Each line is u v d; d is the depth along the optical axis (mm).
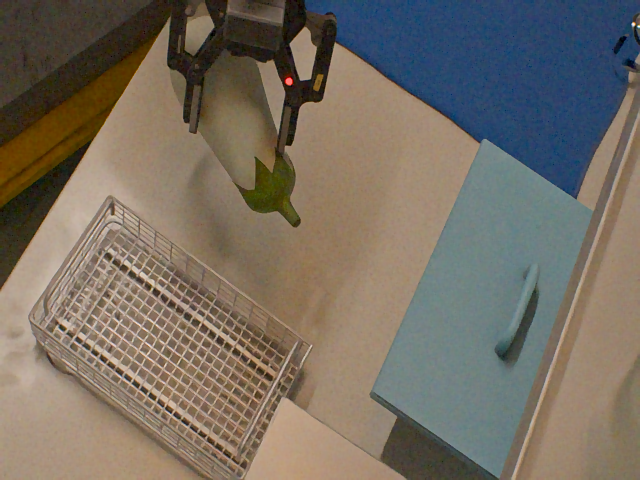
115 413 912
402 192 1047
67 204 976
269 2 736
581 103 1125
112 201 910
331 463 721
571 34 1159
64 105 1840
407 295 1006
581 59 1148
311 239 1009
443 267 924
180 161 1014
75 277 942
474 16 1143
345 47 1099
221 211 1003
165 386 919
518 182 971
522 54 1136
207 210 1000
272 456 715
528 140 1094
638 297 545
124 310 948
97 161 998
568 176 1087
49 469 884
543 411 511
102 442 901
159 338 945
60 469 886
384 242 1022
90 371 912
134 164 1004
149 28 1889
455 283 920
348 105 1073
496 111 1101
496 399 887
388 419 956
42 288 942
